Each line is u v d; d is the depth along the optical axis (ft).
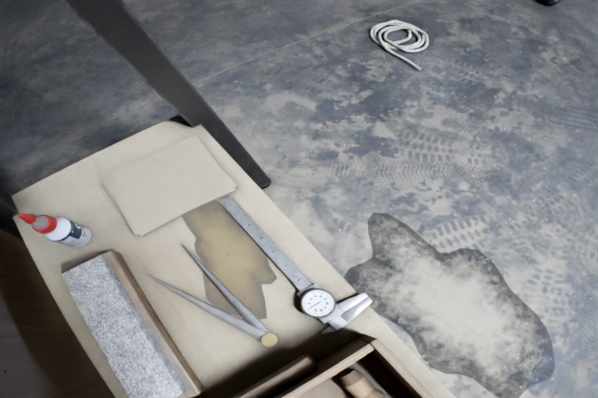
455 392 2.116
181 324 1.238
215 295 1.280
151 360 1.070
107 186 1.443
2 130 2.975
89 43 3.419
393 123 2.943
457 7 3.620
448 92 3.085
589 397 2.055
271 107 3.017
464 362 2.191
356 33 3.405
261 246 1.338
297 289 1.287
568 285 2.380
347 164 2.785
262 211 1.412
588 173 2.752
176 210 1.394
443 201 2.652
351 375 1.075
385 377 1.137
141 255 1.341
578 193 2.676
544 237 2.529
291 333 1.225
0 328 1.362
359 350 0.994
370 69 3.195
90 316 1.124
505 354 2.204
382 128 2.922
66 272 1.184
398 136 2.889
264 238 1.351
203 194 1.421
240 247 1.348
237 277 1.302
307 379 0.989
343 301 1.250
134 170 1.469
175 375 1.082
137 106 3.042
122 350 1.081
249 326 1.205
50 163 2.817
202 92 3.094
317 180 2.729
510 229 2.557
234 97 3.066
